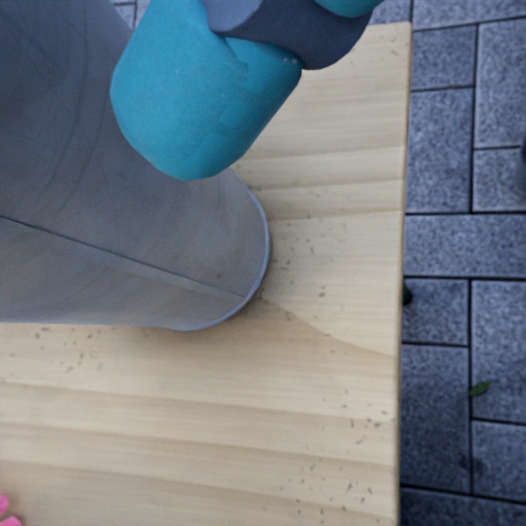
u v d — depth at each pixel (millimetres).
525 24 1067
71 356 349
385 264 311
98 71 141
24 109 119
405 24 331
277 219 331
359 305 311
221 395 322
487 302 1001
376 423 299
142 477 325
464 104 1068
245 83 74
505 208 1021
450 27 1104
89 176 145
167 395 330
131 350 340
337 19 72
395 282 308
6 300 159
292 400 312
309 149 333
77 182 142
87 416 340
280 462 308
